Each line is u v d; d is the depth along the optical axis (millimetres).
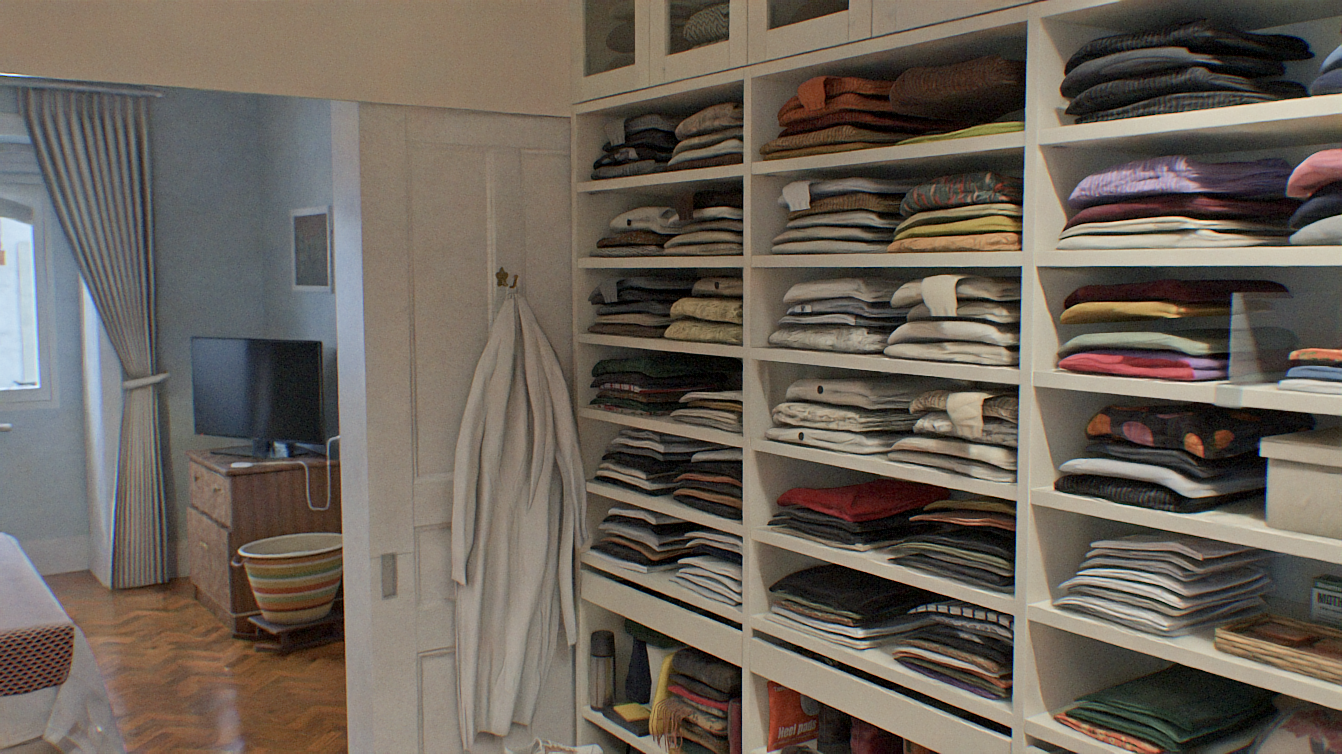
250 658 5516
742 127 2750
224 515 5939
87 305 6858
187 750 4464
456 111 3101
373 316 3014
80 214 6471
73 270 7023
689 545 3005
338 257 3253
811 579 2687
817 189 2511
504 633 3215
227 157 6981
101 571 6822
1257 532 1736
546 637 3301
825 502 2558
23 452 6943
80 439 7106
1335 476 1668
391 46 2961
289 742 4536
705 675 2907
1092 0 1911
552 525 3273
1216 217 1980
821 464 2812
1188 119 1791
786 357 2574
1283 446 1720
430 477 3135
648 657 3378
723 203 2793
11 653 3975
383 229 3013
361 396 3038
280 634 5583
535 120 3229
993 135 2090
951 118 2405
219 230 6985
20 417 6922
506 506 3163
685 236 2868
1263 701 2023
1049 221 2045
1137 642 1907
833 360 2453
